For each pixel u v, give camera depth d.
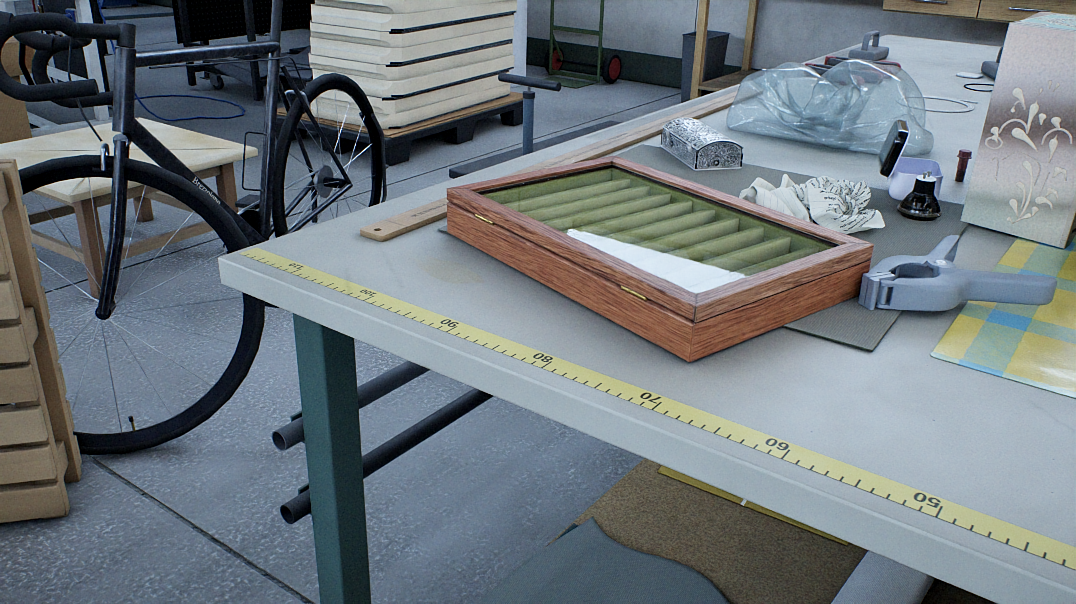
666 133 1.302
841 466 0.599
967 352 0.755
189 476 1.977
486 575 1.719
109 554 1.742
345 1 4.201
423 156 4.366
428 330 0.766
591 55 6.380
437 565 1.740
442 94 4.471
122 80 1.897
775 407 0.667
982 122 1.552
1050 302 0.855
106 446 2.023
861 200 1.058
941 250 0.882
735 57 5.755
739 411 0.660
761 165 1.265
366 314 0.792
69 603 1.622
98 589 1.656
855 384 0.702
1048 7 4.021
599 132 1.411
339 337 0.943
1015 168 0.999
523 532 1.837
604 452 2.107
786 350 0.751
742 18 5.646
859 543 0.569
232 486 1.949
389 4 4.076
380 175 3.126
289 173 4.049
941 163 1.301
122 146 1.893
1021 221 1.010
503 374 0.711
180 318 2.685
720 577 1.384
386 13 4.105
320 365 0.939
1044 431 0.647
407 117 4.268
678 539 1.462
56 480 1.803
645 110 5.425
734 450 0.613
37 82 2.051
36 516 1.805
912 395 0.689
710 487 1.587
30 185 1.888
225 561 1.734
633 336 0.767
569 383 0.690
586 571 1.378
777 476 0.590
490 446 2.116
